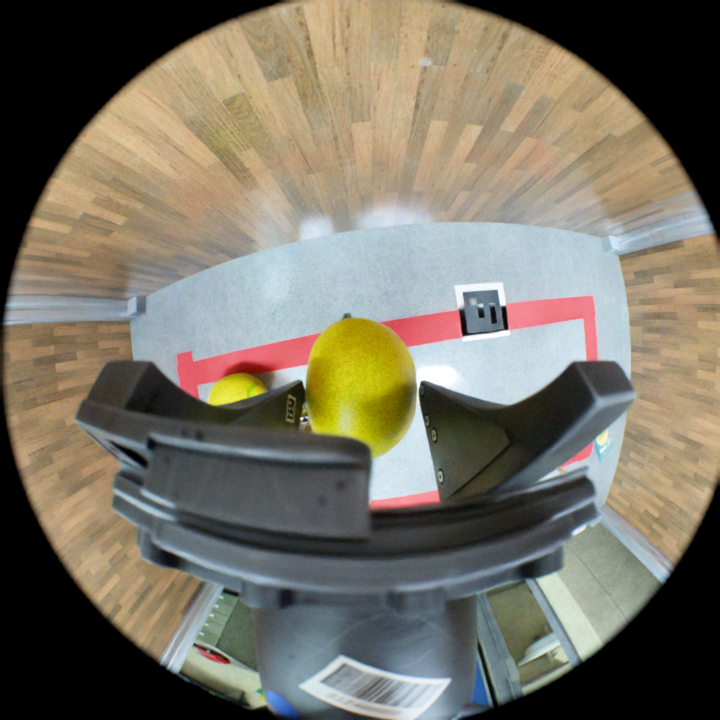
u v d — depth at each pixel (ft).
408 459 1.021
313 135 0.358
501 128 0.324
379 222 0.882
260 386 0.844
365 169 0.521
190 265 0.842
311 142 0.380
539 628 2.380
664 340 0.640
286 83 0.194
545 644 1.388
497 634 2.191
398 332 0.969
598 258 0.908
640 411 0.862
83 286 0.482
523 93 0.188
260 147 0.352
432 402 0.404
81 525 0.296
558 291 0.938
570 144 0.292
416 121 0.339
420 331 0.968
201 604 0.732
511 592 4.300
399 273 0.947
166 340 0.986
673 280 0.480
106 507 0.528
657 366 0.714
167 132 0.185
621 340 0.950
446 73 0.189
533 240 0.916
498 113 0.275
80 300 0.529
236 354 0.986
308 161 0.448
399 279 0.950
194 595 0.780
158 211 0.409
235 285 0.958
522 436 0.172
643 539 0.483
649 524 0.503
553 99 0.166
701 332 0.318
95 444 0.605
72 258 0.295
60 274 0.293
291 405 0.396
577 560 1.231
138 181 0.259
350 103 0.277
